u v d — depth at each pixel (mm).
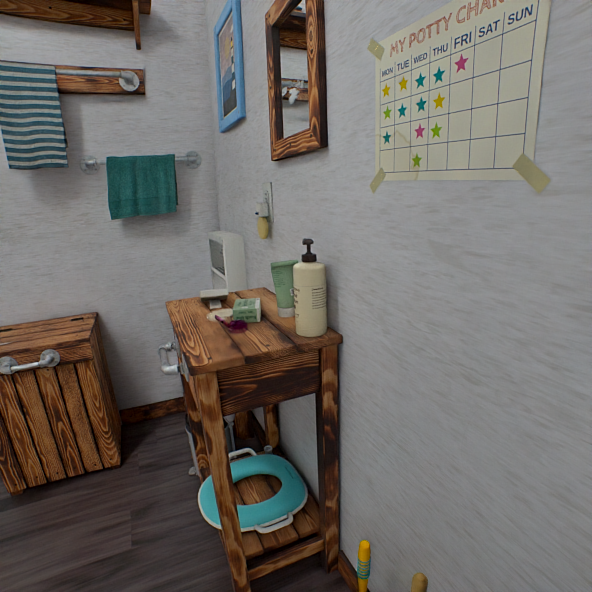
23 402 1208
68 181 1391
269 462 1175
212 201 1668
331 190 733
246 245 1343
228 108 1281
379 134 565
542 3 313
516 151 364
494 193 400
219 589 941
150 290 1643
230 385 717
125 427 1704
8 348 1161
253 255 1282
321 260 820
